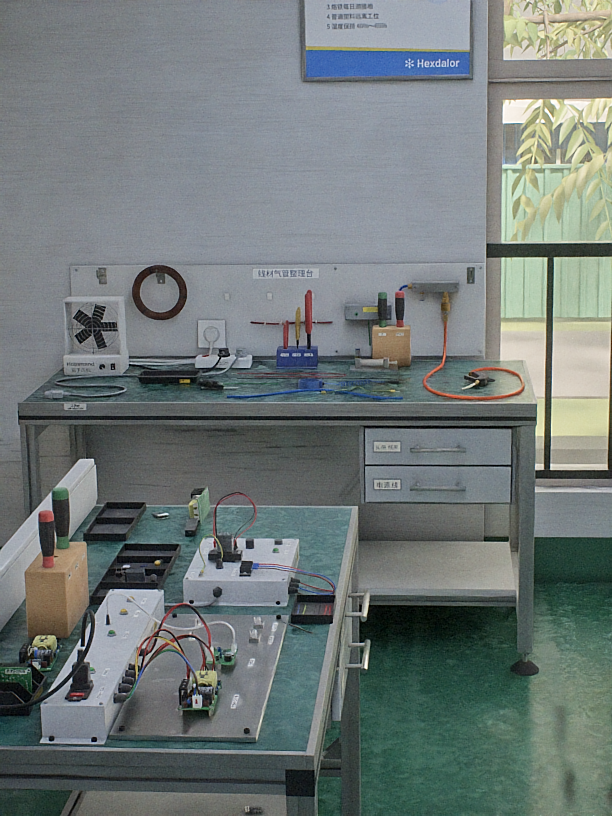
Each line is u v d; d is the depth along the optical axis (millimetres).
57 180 4752
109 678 2270
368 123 4639
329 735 3954
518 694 4184
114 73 4668
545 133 7601
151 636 2280
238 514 3238
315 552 2984
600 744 3876
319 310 4763
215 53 4631
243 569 2735
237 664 2424
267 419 4225
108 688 2234
